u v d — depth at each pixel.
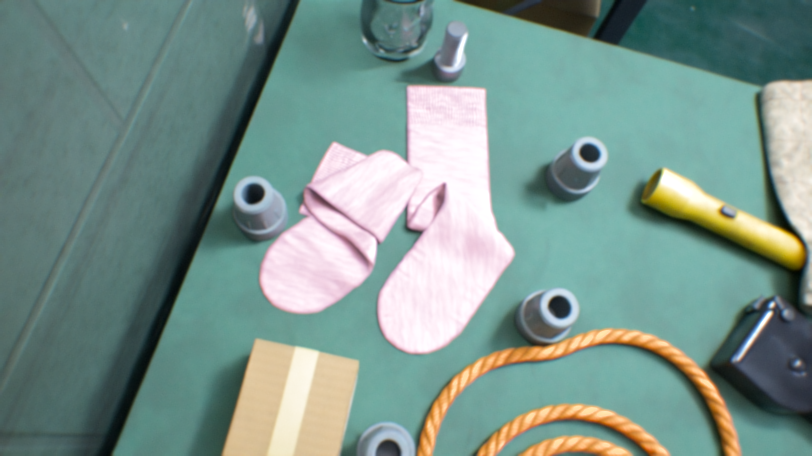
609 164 0.588
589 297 0.544
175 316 0.513
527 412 0.508
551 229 0.562
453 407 0.505
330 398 0.452
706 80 0.628
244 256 0.534
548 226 0.563
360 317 0.524
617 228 0.567
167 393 0.493
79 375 0.436
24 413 0.379
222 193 0.551
